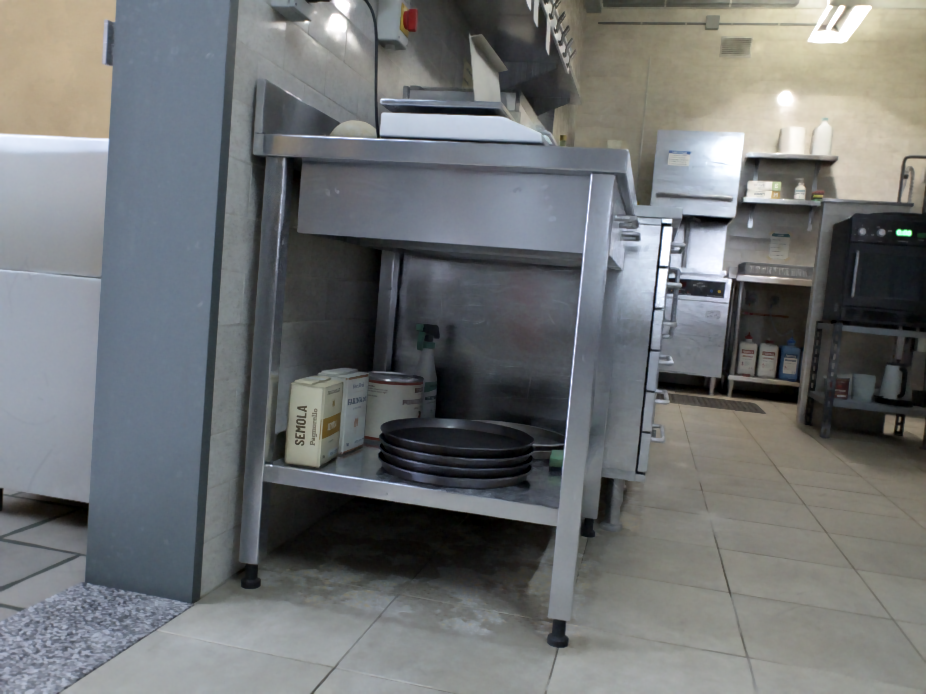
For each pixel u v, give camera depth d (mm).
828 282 4492
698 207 5687
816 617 1640
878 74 6004
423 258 2185
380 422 1838
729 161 5622
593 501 2045
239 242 1484
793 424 4583
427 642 1370
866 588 1846
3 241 1779
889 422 5079
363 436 1775
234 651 1277
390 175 1462
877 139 6027
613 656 1378
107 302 1451
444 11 2612
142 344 1438
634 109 6439
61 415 1758
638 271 2050
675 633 1497
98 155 1694
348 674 1235
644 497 2536
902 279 4416
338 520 2015
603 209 1335
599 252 1340
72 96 3677
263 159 1541
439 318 2183
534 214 1403
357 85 1959
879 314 4118
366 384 1759
